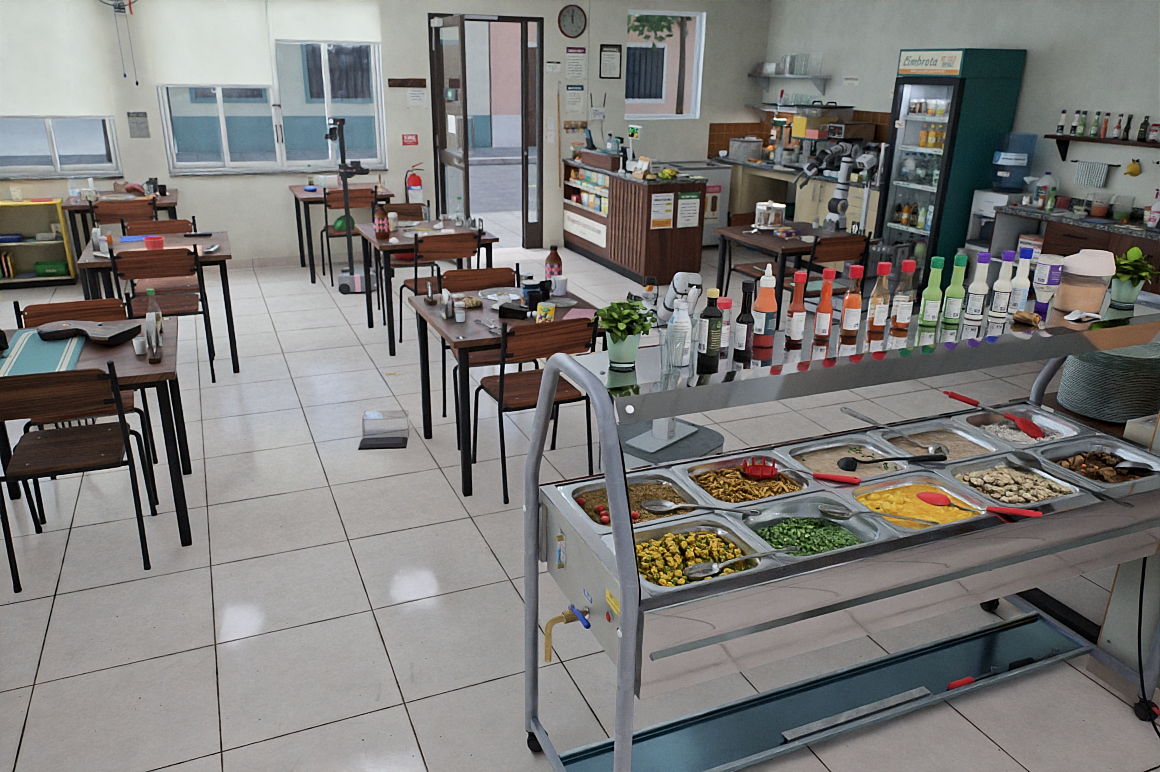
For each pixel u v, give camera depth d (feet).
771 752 7.660
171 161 25.096
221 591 10.524
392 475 13.514
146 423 13.417
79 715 8.539
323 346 19.507
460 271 14.944
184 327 20.689
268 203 26.233
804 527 6.954
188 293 18.353
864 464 8.027
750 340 6.389
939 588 6.786
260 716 8.548
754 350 6.564
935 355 6.665
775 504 7.114
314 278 24.855
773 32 30.641
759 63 30.877
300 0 24.683
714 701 8.843
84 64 23.206
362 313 22.088
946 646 9.203
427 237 17.802
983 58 21.061
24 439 10.994
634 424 13.062
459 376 12.267
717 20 29.981
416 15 26.140
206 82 24.436
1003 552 6.960
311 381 17.384
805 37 29.119
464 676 9.137
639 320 6.017
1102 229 18.641
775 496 7.239
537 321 12.513
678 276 11.544
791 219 28.119
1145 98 19.145
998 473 7.932
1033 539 7.055
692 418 15.887
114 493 12.830
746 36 30.606
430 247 17.939
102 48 23.245
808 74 29.200
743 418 15.927
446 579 10.832
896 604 6.645
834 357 6.439
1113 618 9.074
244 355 18.828
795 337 6.693
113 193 23.896
